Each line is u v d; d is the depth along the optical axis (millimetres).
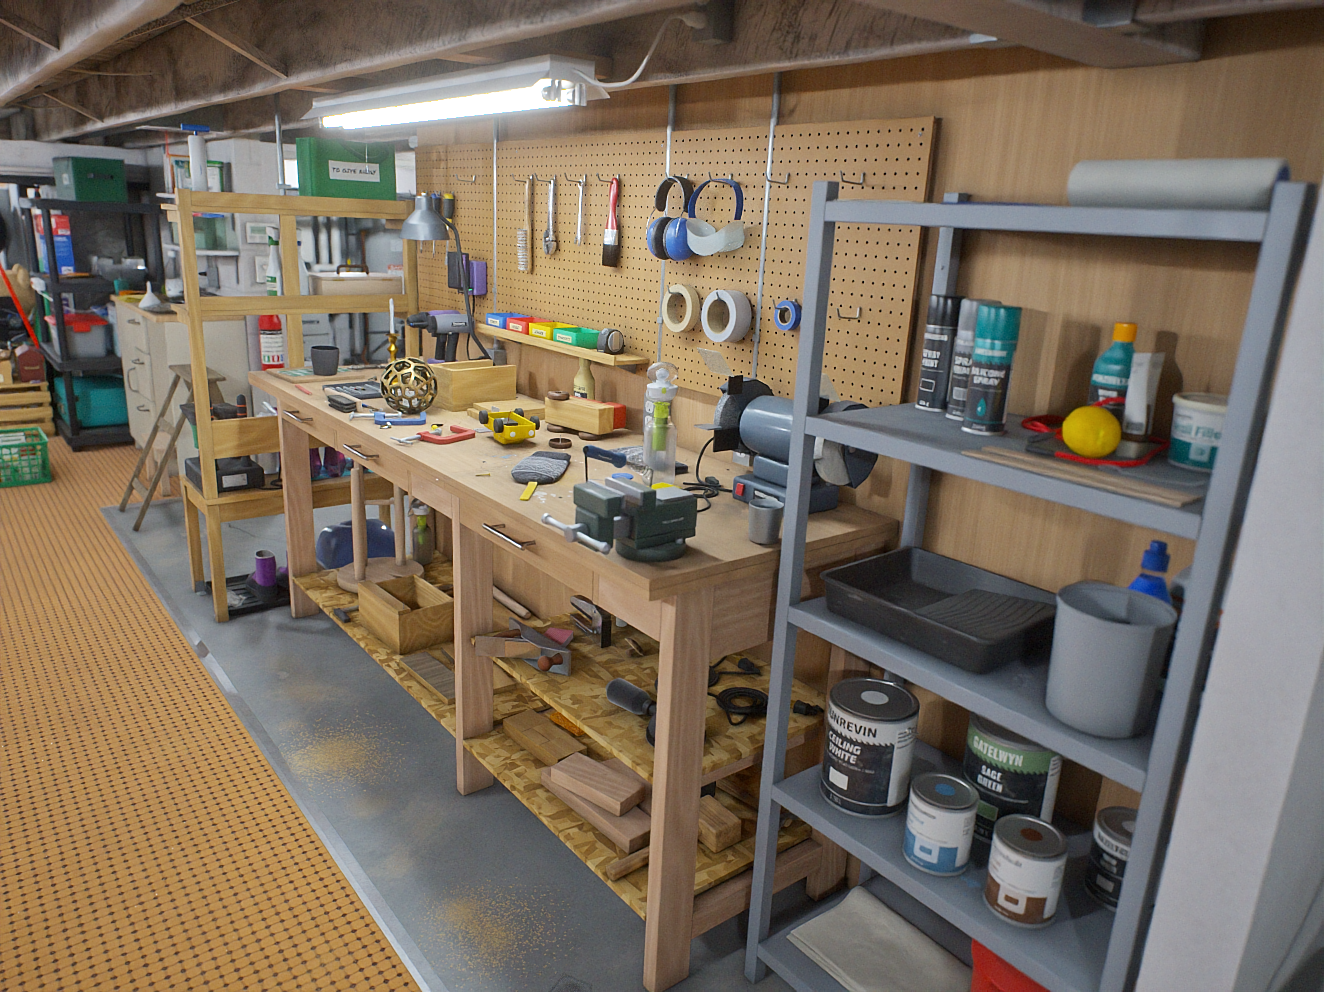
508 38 1492
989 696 1377
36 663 3030
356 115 2444
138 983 1825
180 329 4573
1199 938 1140
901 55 1460
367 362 7695
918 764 1859
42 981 1819
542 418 2671
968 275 1720
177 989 1815
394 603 2867
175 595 3607
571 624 2451
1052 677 1323
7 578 3674
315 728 2746
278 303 3248
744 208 2105
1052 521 1658
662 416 2019
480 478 2068
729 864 1996
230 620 3417
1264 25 1306
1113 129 1483
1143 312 1487
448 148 3146
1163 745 1175
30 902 2018
